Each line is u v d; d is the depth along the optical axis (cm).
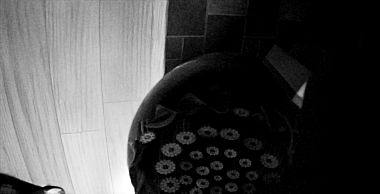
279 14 134.5
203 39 123.8
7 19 15.3
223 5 119.9
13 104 18.1
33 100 18.7
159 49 21.2
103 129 22.3
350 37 134.2
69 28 17.7
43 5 16.1
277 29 138.2
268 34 137.1
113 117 22.2
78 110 20.7
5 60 16.5
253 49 137.4
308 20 144.1
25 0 15.4
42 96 18.9
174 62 123.2
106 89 20.9
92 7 17.7
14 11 15.3
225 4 120.0
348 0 137.2
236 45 132.3
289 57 5.8
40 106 19.1
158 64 21.8
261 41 137.2
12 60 16.7
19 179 20.9
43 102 19.1
